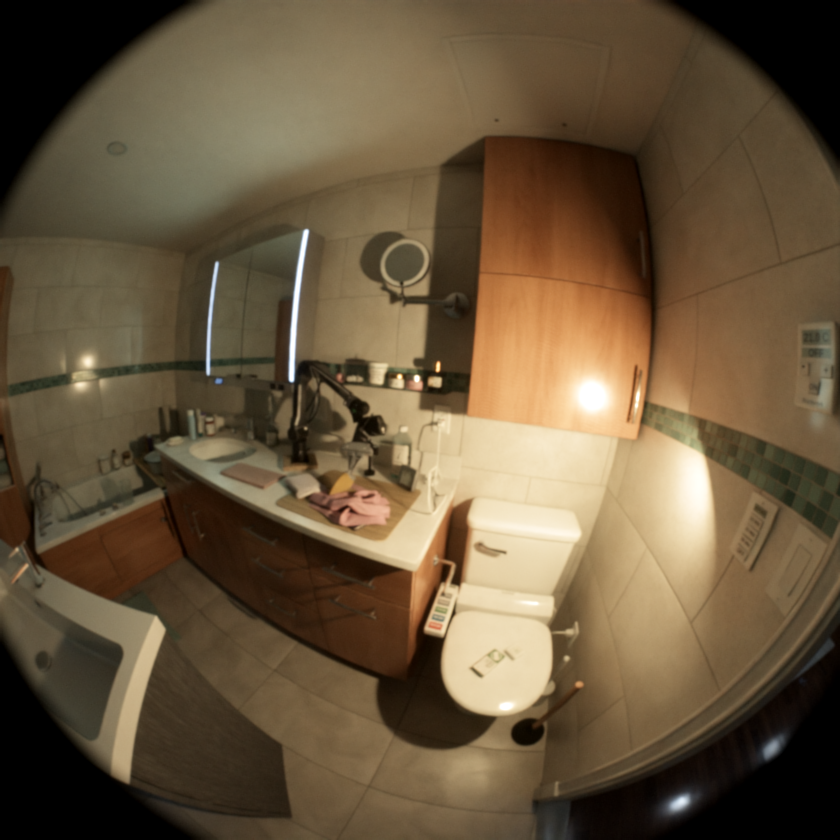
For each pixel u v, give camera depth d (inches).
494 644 28.10
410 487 38.37
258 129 20.17
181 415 68.56
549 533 33.89
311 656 36.05
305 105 18.04
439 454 44.25
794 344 5.96
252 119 17.56
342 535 27.16
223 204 38.70
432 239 38.94
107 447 43.38
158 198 25.88
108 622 6.07
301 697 26.89
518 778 14.49
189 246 54.05
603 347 28.86
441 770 17.21
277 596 35.17
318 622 33.36
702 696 5.40
